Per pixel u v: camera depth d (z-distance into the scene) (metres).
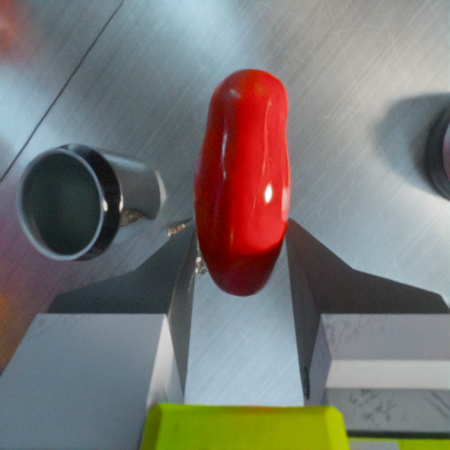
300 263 0.100
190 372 0.307
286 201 0.110
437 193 0.275
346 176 0.278
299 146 0.277
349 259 0.286
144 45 0.275
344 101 0.271
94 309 0.082
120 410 0.060
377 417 0.067
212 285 0.296
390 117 0.271
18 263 0.304
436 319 0.072
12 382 0.065
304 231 0.119
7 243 0.302
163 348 0.074
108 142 0.286
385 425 0.065
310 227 0.285
